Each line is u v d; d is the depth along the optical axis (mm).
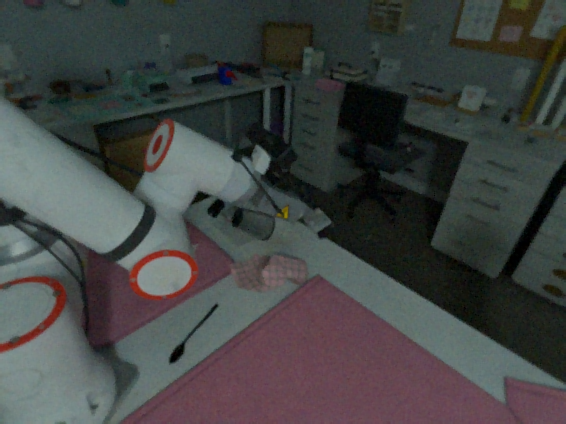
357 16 2572
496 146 1646
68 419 470
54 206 332
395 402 572
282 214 513
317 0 2757
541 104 1991
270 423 535
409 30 2350
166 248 406
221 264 797
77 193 339
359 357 636
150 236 401
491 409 570
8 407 431
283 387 582
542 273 1782
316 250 885
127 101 1880
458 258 2026
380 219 2410
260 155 551
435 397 582
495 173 1711
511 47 1981
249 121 3190
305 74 2603
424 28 2279
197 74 2225
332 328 685
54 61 1947
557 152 1614
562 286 1738
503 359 654
